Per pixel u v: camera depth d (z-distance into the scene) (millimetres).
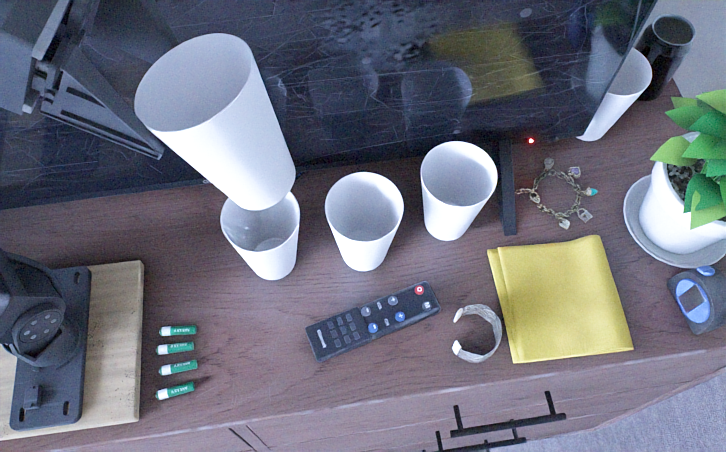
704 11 899
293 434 826
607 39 636
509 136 771
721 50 987
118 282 753
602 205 823
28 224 811
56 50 380
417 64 626
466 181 776
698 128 636
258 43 568
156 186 753
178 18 528
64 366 694
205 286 769
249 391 708
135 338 720
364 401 703
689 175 729
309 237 801
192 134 392
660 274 776
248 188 461
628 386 893
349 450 1057
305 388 710
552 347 726
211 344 735
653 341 735
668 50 810
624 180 841
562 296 756
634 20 616
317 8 541
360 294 764
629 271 778
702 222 633
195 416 695
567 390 843
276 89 627
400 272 778
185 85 458
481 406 854
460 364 723
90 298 743
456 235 782
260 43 568
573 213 817
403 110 691
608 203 824
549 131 775
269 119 436
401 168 851
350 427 845
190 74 456
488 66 645
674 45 804
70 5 367
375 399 704
